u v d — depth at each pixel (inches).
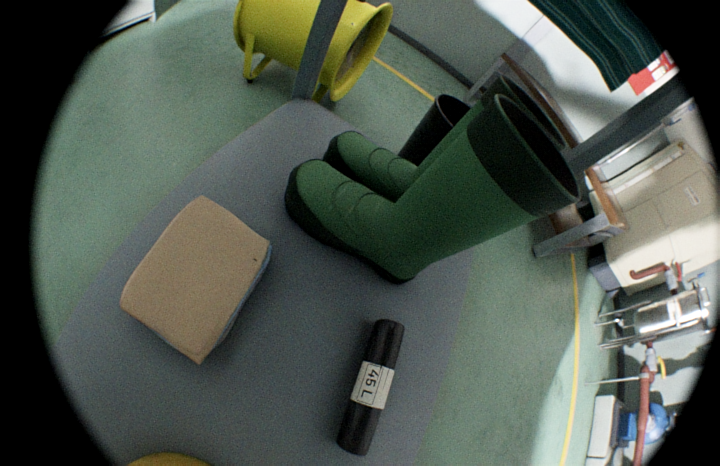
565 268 48.80
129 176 16.66
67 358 6.02
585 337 43.23
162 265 9.49
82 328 7.21
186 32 26.15
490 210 8.40
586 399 35.84
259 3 18.02
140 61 20.46
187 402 9.02
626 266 49.95
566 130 35.10
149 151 18.42
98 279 8.63
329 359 13.48
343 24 19.81
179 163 19.75
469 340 27.55
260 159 16.49
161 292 9.08
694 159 31.21
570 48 42.91
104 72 16.99
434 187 9.65
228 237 11.61
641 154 51.42
